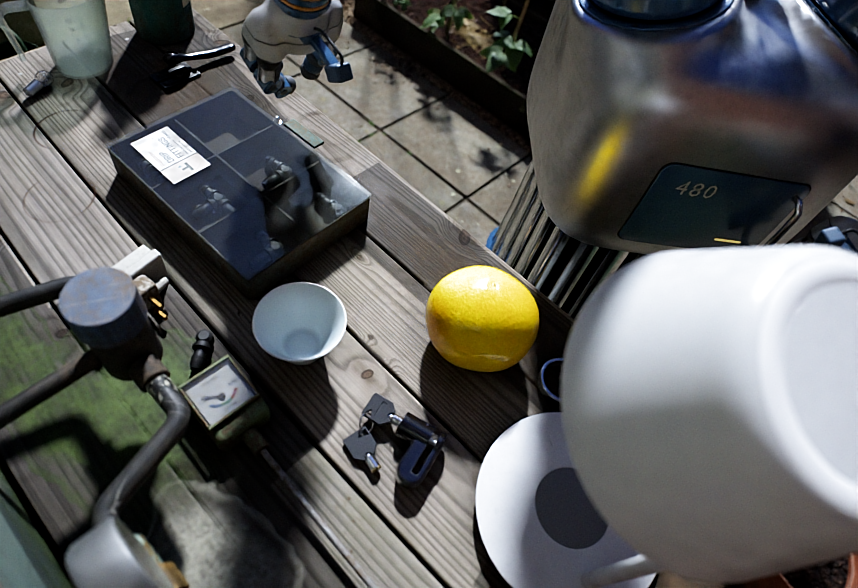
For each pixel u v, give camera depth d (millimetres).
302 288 555
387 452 529
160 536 453
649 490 259
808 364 221
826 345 226
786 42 538
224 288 604
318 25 540
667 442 245
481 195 1969
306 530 476
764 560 244
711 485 231
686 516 249
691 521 248
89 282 396
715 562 261
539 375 592
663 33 506
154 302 538
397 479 502
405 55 2438
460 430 555
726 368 223
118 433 495
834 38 526
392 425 546
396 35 2392
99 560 273
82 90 750
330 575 458
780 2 566
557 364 613
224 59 841
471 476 529
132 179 640
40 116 709
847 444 214
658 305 273
